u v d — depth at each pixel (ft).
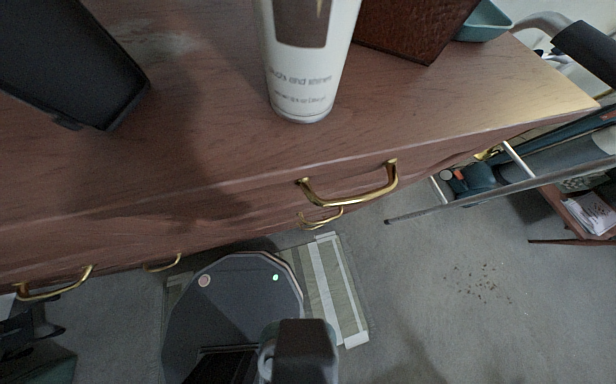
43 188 0.322
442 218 3.346
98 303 2.424
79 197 0.321
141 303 2.461
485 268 3.023
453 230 3.263
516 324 2.710
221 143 0.392
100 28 0.328
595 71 0.877
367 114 0.465
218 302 1.845
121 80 0.371
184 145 0.383
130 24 0.548
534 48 2.058
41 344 2.213
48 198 0.316
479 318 2.705
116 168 0.349
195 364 1.636
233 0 0.659
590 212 2.774
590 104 0.561
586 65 0.897
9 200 0.309
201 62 0.500
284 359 0.206
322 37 0.250
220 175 0.360
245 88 0.470
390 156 0.467
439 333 2.585
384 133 0.442
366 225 3.174
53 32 0.269
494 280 2.953
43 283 1.286
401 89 0.519
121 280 2.553
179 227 0.733
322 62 0.288
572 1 1.591
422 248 3.081
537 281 3.000
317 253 2.895
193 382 1.298
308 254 2.878
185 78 0.468
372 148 0.420
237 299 1.869
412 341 2.521
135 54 0.489
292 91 0.341
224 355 1.599
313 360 0.207
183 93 0.446
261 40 0.289
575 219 2.756
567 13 1.704
